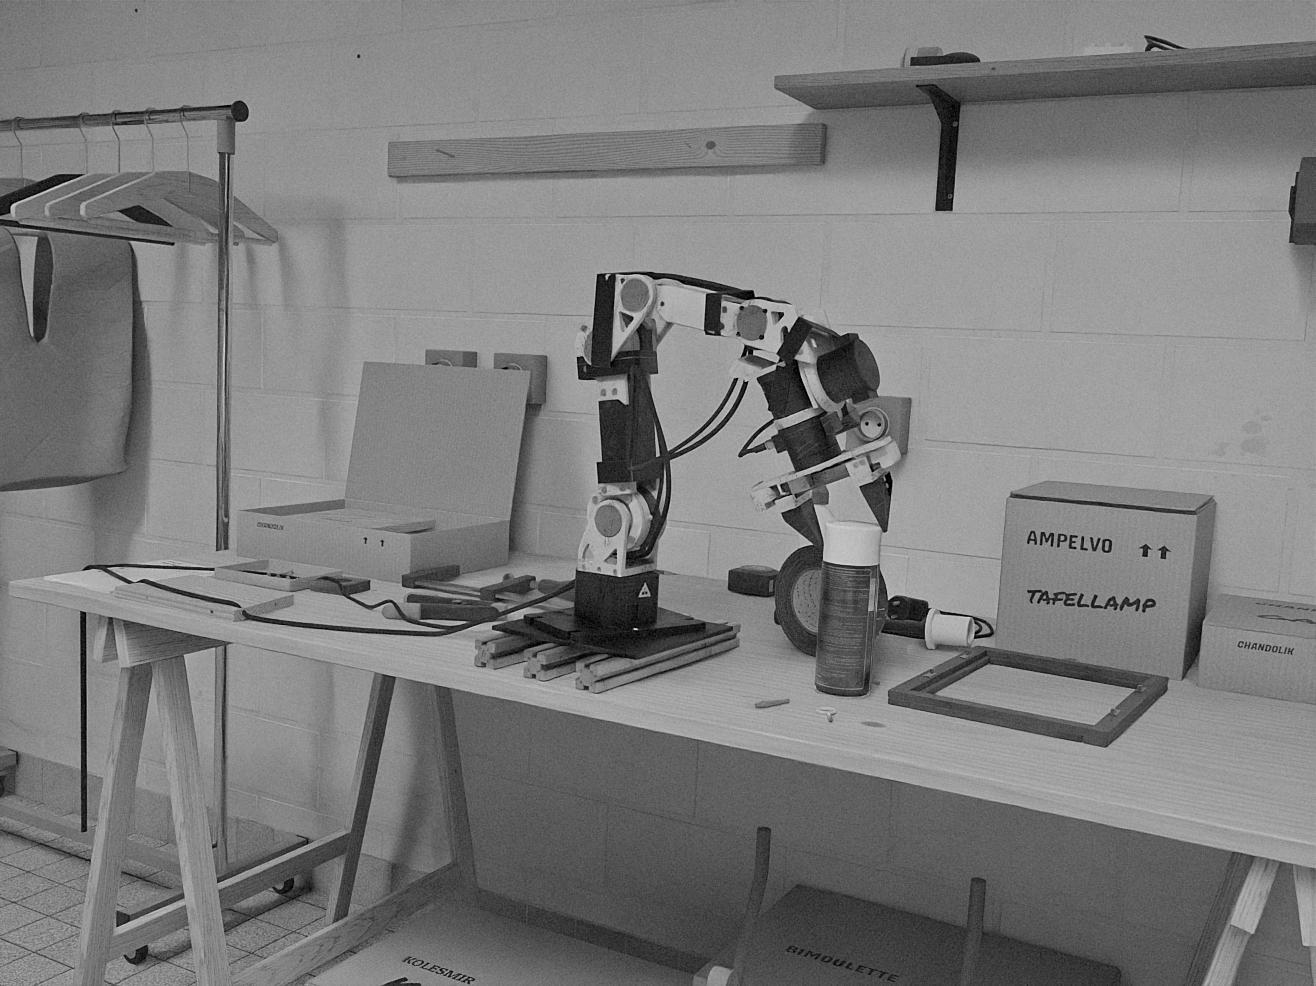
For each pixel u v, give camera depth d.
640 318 1.412
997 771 1.149
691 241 2.052
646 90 2.071
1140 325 1.737
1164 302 1.720
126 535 2.758
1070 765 1.177
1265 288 1.660
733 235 2.016
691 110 2.034
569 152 2.124
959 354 1.858
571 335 2.175
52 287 2.520
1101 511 1.552
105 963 1.905
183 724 1.759
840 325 1.944
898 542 1.925
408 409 2.220
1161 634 1.530
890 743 1.218
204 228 2.528
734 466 2.047
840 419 1.452
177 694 1.756
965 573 1.880
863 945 1.834
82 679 1.935
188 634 1.784
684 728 1.274
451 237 2.280
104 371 2.613
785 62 1.951
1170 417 1.728
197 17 2.534
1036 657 1.543
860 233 1.916
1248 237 1.665
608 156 2.089
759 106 1.977
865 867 1.993
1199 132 1.683
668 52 2.045
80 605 1.704
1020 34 1.782
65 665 2.891
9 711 3.001
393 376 2.243
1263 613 1.563
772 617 1.783
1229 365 1.688
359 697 2.471
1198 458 1.715
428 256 2.308
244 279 2.529
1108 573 1.553
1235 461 1.694
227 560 2.020
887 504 1.354
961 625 1.599
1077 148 1.758
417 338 2.334
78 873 2.587
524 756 2.292
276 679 2.574
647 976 1.870
